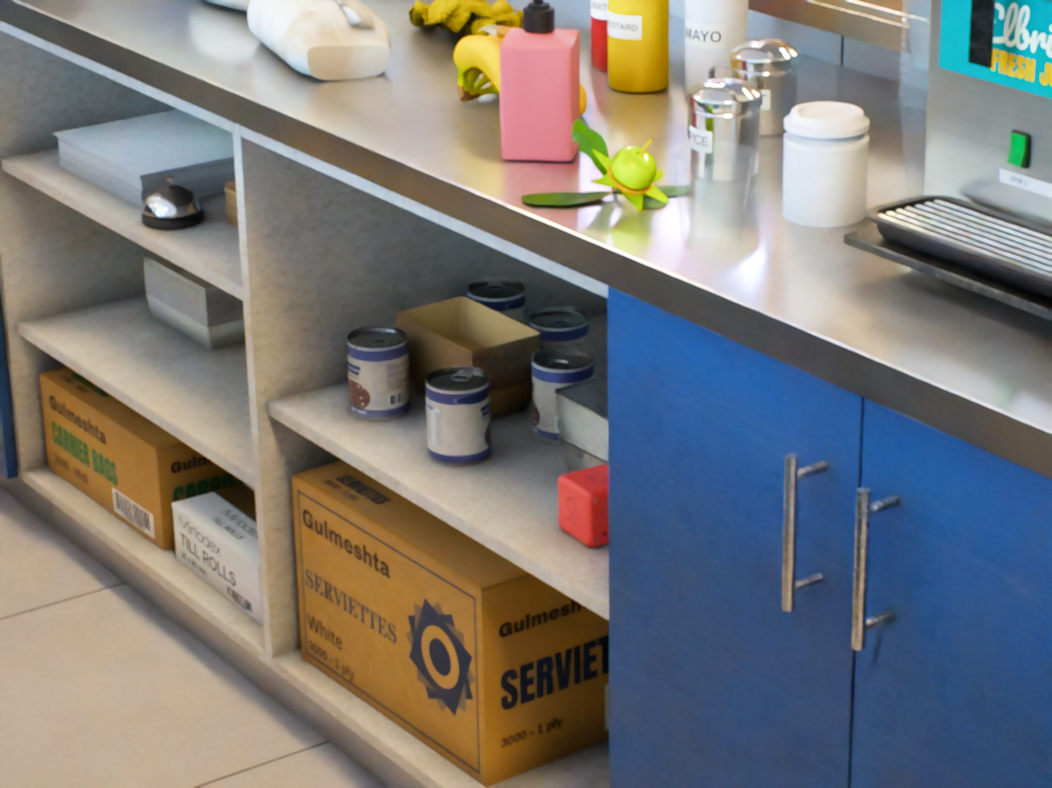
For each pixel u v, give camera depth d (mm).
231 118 3001
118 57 3221
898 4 2847
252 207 3097
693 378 2363
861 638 2178
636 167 2513
